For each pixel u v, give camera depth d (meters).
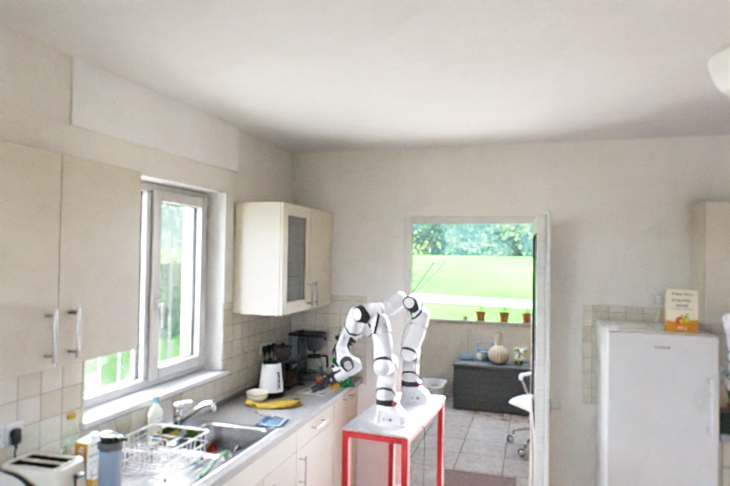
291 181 4.383
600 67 2.335
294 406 3.365
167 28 2.001
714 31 1.947
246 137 3.695
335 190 4.314
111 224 2.052
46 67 2.182
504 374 6.541
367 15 1.864
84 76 2.350
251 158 3.763
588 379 3.755
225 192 3.452
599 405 3.484
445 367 7.321
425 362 7.400
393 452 3.967
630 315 3.690
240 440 2.960
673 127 3.377
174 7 1.827
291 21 1.922
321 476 3.514
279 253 3.453
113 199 2.061
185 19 1.920
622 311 3.705
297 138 3.885
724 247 3.253
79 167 1.905
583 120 3.241
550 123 3.327
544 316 2.954
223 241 3.455
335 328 4.286
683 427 3.012
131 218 2.153
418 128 3.516
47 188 1.781
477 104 2.936
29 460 1.945
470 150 4.021
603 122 3.281
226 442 2.982
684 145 3.623
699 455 2.987
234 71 2.465
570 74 2.430
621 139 3.733
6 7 1.848
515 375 6.505
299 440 3.178
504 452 5.252
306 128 3.569
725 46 2.069
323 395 3.652
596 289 3.755
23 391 2.098
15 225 1.673
